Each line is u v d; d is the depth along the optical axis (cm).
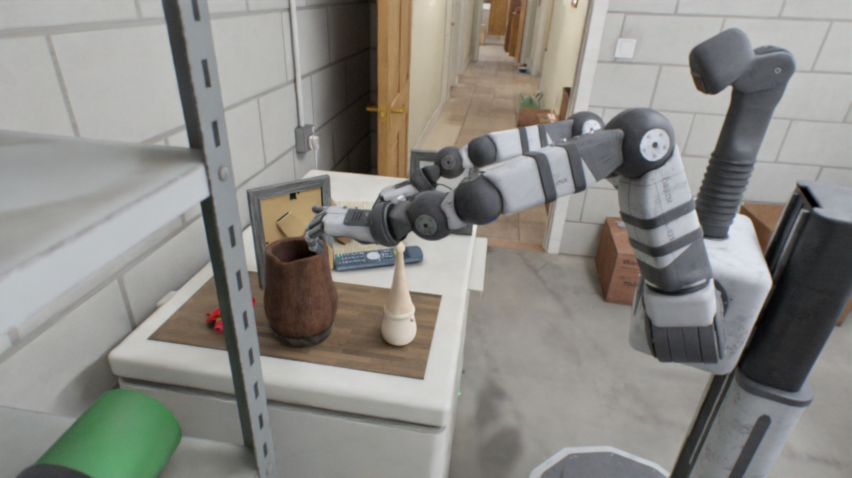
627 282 249.4
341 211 72.5
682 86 248.7
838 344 233.6
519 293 261.6
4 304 25.6
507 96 736.6
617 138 61.9
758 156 257.9
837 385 208.9
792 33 231.3
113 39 91.3
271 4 149.7
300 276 80.6
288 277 80.0
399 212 67.6
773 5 227.5
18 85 74.4
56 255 28.4
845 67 234.0
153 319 93.7
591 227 291.1
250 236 125.0
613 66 249.8
